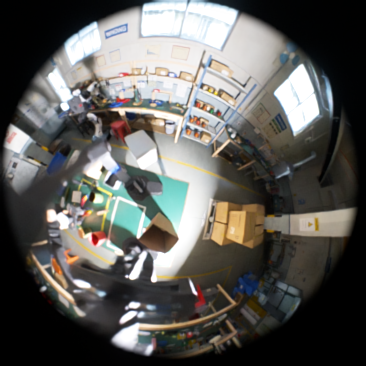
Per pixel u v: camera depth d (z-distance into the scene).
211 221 1.202
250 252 1.182
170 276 0.726
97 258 0.472
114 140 1.336
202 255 1.009
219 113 1.089
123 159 1.263
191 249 1.025
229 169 1.899
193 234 1.137
